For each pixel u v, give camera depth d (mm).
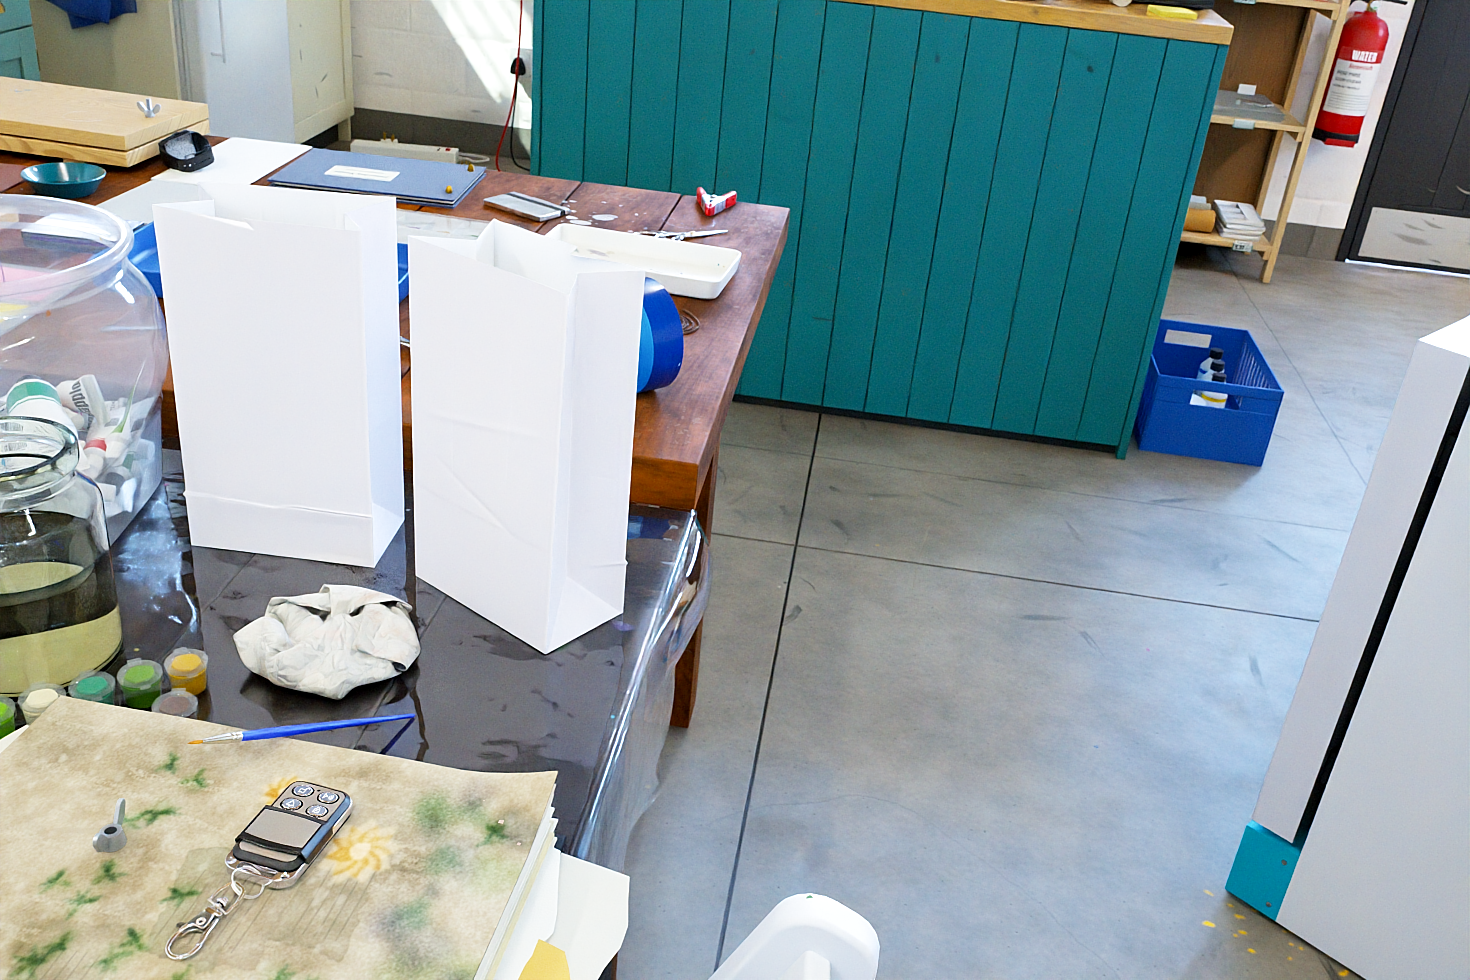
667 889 1771
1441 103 4411
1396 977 1696
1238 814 2009
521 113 4829
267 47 4027
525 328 826
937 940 1734
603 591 946
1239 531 2817
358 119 4921
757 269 1572
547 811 725
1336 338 3957
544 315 814
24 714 788
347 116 4823
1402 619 1570
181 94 3723
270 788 712
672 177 2925
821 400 3115
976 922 1768
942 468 2956
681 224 1701
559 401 828
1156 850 1923
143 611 913
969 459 3009
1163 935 1777
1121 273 2887
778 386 3113
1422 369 1480
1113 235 2853
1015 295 2940
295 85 4388
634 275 842
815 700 2166
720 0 2745
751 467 2878
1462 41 4320
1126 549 2704
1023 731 2142
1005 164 2817
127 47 3654
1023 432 3083
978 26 2701
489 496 894
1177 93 2708
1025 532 2730
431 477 929
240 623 911
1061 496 2887
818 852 1858
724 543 2583
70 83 3722
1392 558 1560
